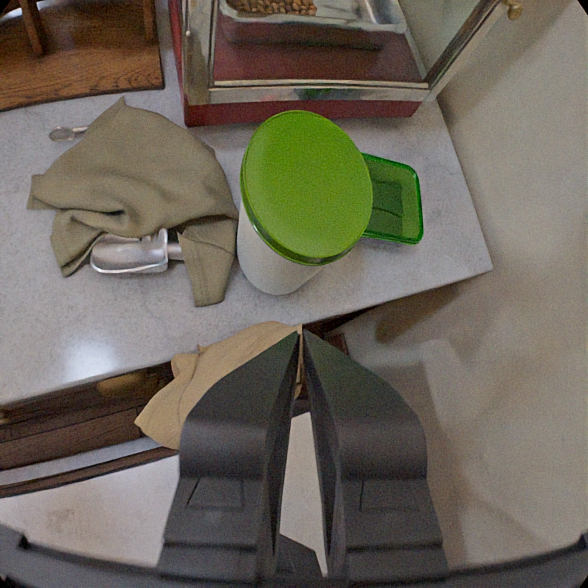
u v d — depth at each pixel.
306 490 0.534
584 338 0.450
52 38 0.415
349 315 1.087
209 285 0.404
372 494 0.066
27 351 0.343
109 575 0.054
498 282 0.590
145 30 0.460
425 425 0.860
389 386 0.086
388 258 0.509
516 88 0.488
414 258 0.523
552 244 0.481
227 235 0.411
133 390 0.504
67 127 0.388
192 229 0.404
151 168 0.422
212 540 0.059
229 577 0.055
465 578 0.055
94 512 0.440
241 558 0.057
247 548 0.059
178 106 0.462
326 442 0.108
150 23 0.426
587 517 0.454
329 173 0.312
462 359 0.705
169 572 0.055
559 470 0.509
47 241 0.374
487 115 0.550
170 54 0.477
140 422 0.291
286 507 0.519
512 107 0.502
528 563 0.056
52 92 0.400
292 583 0.057
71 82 0.411
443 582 0.055
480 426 0.678
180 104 0.463
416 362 0.859
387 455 0.068
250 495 0.066
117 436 1.115
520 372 0.570
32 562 0.053
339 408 0.077
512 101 0.500
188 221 0.409
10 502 0.406
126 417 1.138
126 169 0.413
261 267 0.357
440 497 0.836
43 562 0.054
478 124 0.572
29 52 0.401
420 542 0.058
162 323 0.394
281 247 0.284
